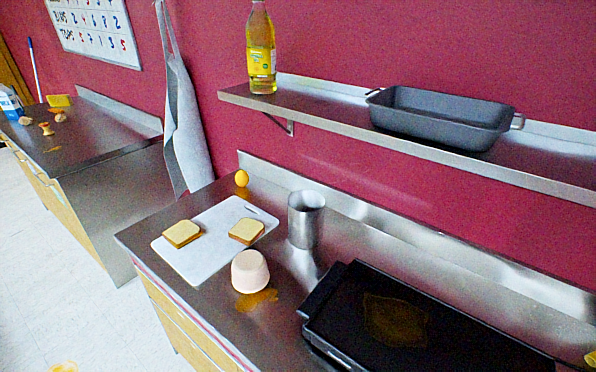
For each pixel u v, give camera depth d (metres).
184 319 0.992
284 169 1.220
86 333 1.606
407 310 0.700
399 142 0.620
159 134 1.754
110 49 1.734
